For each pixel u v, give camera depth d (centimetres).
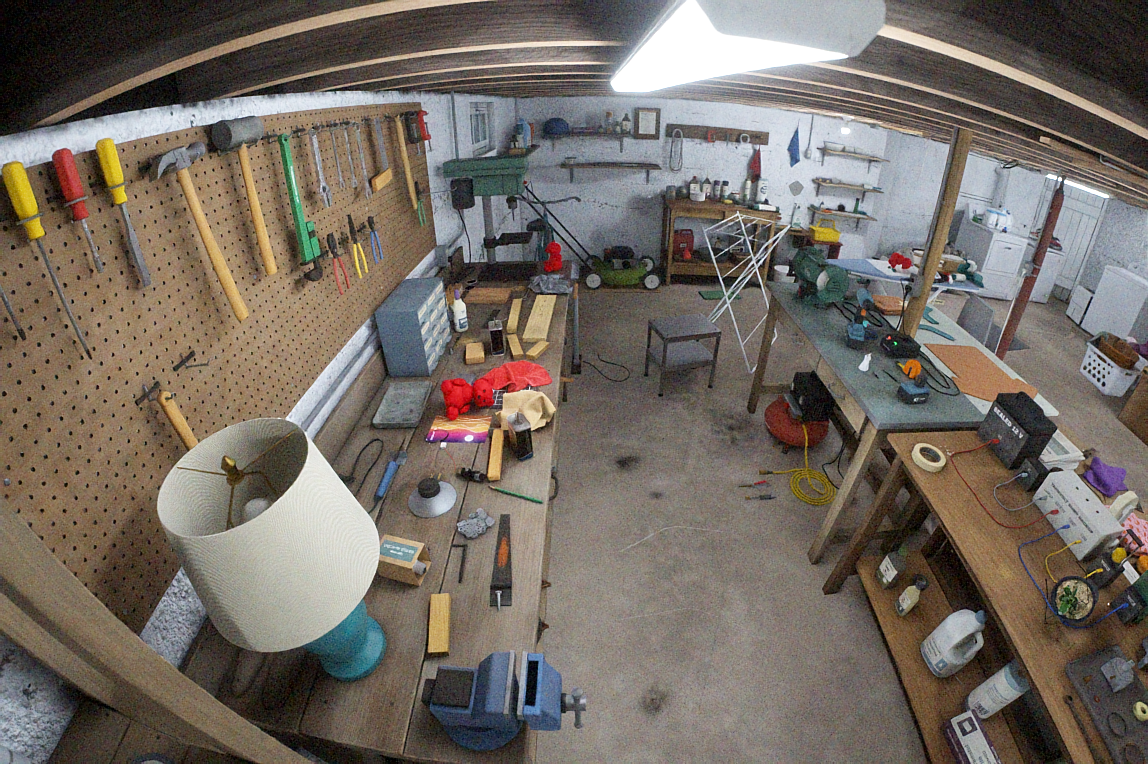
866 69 65.0
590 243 497.0
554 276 220.2
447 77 131.5
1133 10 24.7
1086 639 69.2
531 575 93.5
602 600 183.6
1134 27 25.8
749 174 448.3
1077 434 262.0
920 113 131.4
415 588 89.5
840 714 136.5
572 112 416.6
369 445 126.7
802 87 131.2
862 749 124.3
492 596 88.6
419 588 89.5
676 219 479.6
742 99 298.3
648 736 136.8
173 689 29.2
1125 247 403.9
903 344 175.5
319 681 70.4
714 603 180.8
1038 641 72.3
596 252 503.2
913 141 481.7
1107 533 80.6
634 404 297.6
